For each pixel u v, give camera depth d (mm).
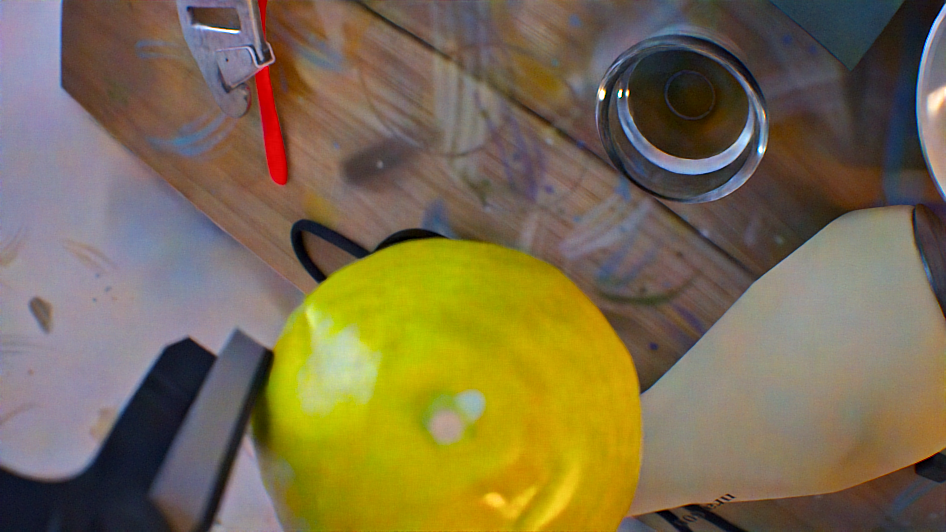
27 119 341
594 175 212
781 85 161
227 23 243
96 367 270
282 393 67
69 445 237
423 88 222
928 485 211
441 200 249
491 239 249
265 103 249
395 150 244
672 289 224
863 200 167
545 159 217
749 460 157
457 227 254
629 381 76
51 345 263
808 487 146
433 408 55
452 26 200
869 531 246
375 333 62
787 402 140
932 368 108
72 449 237
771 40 155
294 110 256
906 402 112
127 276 313
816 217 180
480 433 56
